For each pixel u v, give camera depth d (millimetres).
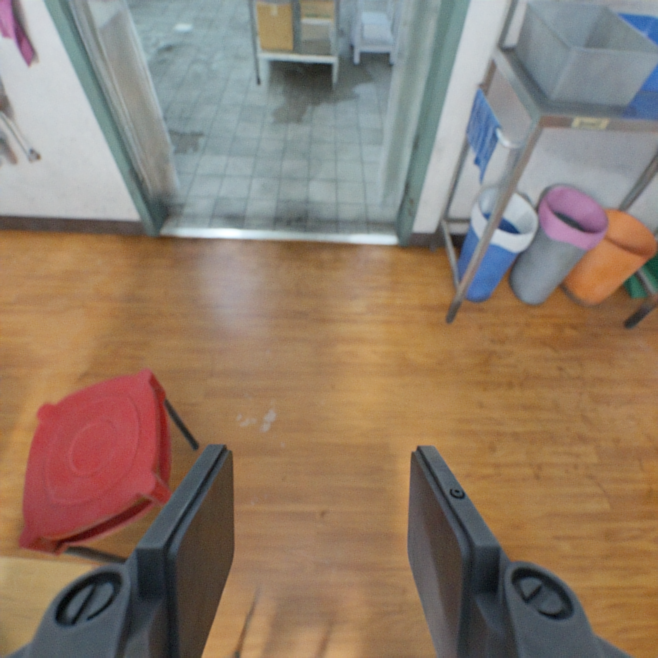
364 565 1091
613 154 1526
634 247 1594
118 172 1565
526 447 1322
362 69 3069
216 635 982
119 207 1699
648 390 1485
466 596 62
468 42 1220
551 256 1481
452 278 1774
